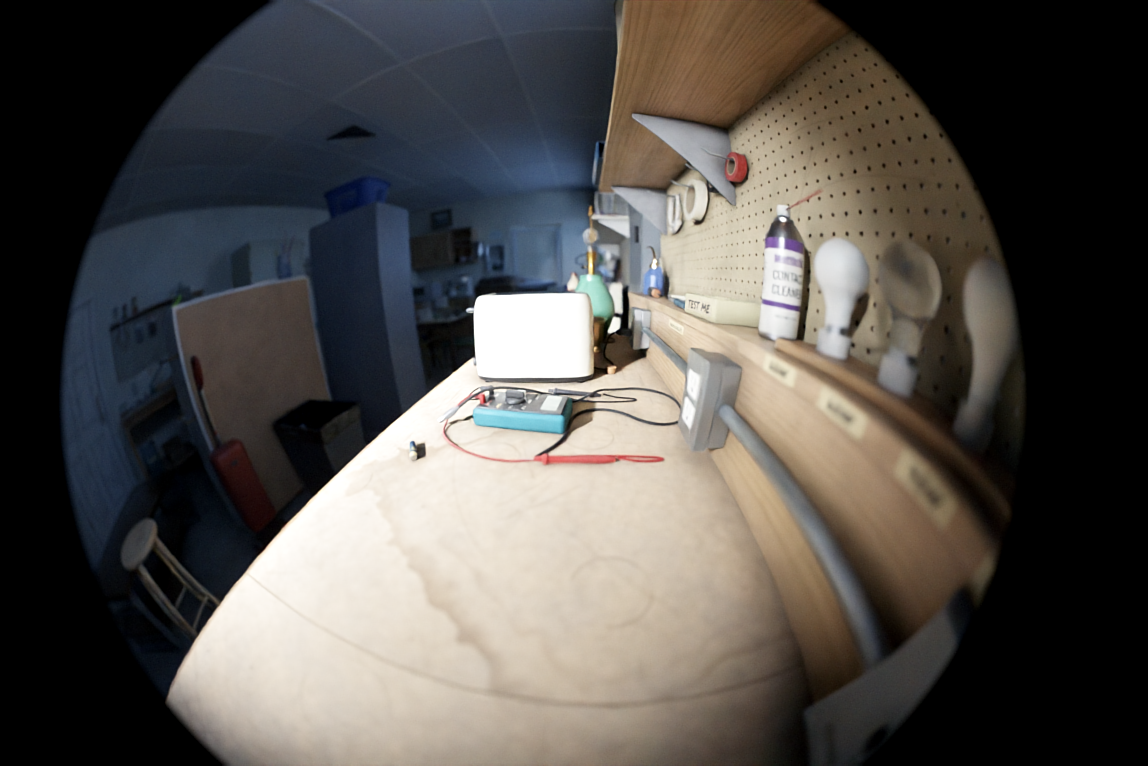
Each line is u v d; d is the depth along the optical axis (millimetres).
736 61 141
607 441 418
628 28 140
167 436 1179
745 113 265
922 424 64
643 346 792
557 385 630
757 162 300
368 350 1969
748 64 136
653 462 364
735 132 324
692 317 426
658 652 147
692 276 721
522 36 732
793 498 157
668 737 85
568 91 1359
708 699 103
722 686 109
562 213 4312
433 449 407
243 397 1033
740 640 138
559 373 624
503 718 109
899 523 65
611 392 587
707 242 588
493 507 301
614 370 688
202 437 783
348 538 243
